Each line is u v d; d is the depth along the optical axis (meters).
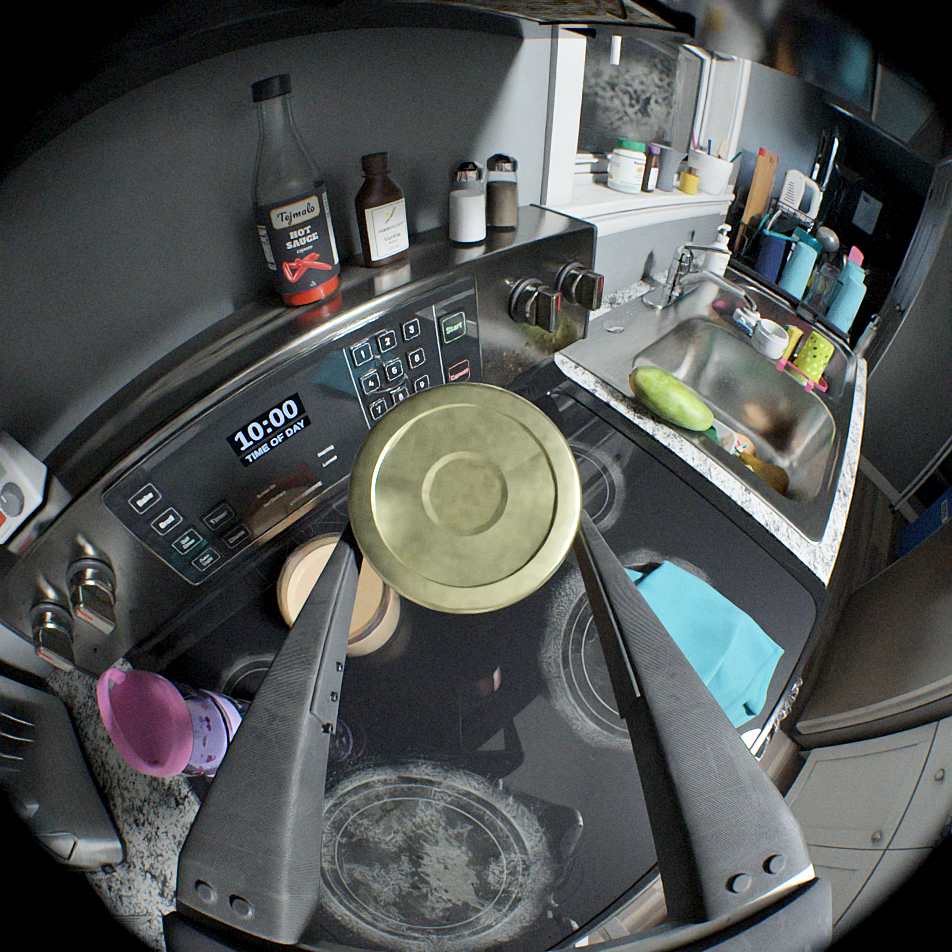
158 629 0.326
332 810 0.262
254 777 0.054
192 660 0.335
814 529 0.448
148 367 0.246
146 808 0.202
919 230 0.963
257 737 0.062
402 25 0.175
